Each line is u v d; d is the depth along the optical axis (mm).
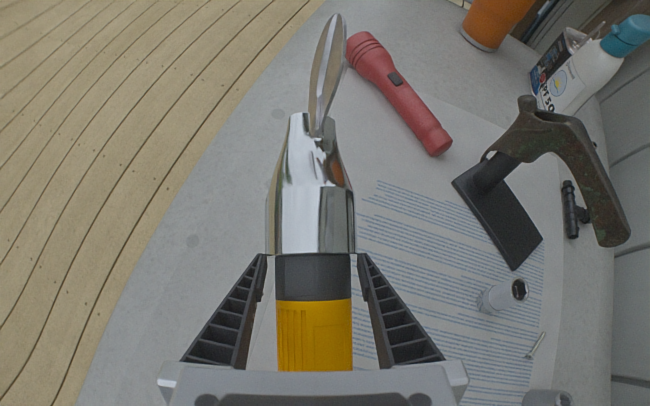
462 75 420
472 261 322
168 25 1187
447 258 320
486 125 391
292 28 1228
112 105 1015
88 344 748
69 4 1220
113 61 1093
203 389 78
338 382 81
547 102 372
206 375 82
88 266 822
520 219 336
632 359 343
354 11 444
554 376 286
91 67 1076
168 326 269
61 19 1177
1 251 787
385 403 56
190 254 293
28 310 743
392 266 311
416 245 321
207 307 279
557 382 284
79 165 923
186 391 77
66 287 790
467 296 308
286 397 61
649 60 504
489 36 422
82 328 760
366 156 349
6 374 675
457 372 102
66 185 894
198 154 980
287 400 59
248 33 1194
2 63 1046
